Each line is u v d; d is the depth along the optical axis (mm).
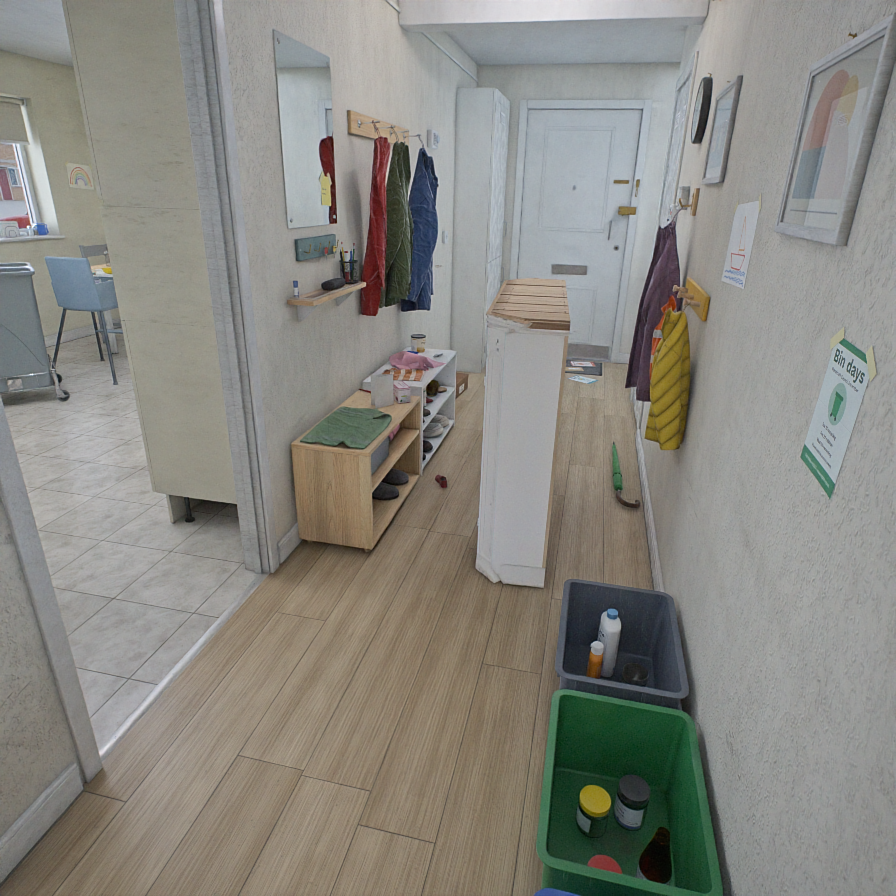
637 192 5013
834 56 1039
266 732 1718
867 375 822
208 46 1731
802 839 861
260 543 2373
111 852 1400
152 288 2332
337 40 2486
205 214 1920
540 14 2986
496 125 4508
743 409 1431
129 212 2235
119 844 1418
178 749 1659
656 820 1503
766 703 1063
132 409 4133
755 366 1371
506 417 2153
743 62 1888
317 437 2490
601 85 4831
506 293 2485
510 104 5022
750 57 1795
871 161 887
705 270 2137
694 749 1402
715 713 1376
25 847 1384
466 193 4670
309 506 2537
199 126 1821
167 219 2212
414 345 3705
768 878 967
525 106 4990
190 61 1757
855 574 794
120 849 1407
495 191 4790
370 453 2392
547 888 1113
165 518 2801
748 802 1097
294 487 2556
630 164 5002
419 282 3522
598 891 1171
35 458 3367
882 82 859
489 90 4375
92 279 4441
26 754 1376
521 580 2384
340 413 2764
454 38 4124
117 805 1506
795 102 1295
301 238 2363
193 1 1684
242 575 2407
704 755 1429
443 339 4883
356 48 2673
